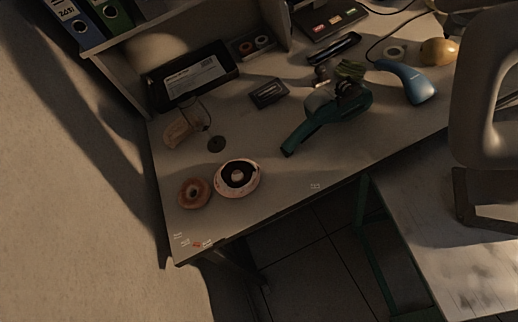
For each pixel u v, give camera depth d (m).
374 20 0.972
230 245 1.452
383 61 0.801
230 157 0.798
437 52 0.742
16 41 0.573
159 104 1.008
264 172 0.742
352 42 0.934
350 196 1.502
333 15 1.004
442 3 0.574
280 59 0.982
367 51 0.891
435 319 0.603
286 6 0.858
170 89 1.037
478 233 0.607
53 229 0.434
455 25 0.644
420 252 0.615
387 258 1.296
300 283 1.329
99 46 0.723
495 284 0.552
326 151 0.730
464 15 0.603
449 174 0.692
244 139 0.822
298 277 1.346
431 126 0.694
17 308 0.329
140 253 0.631
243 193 0.683
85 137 0.646
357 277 1.284
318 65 0.826
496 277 0.558
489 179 0.560
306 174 0.708
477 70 0.397
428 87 0.717
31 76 0.564
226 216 0.699
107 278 0.494
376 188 0.740
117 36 0.723
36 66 0.597
